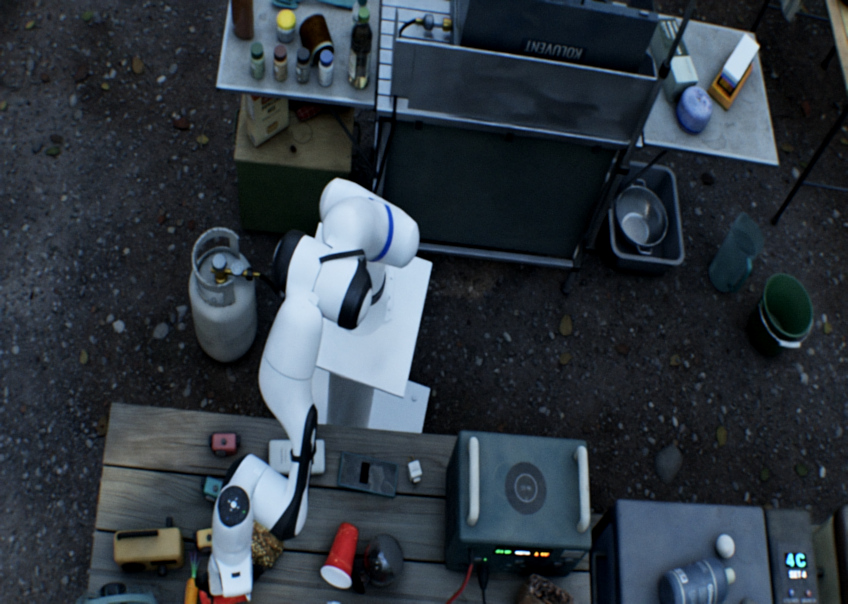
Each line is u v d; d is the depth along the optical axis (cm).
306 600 212.3
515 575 221.8
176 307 324.0
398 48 251.2
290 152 307.6
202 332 300.9
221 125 356.7
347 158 309.9
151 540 203.3
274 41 274.4
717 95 290.3
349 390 261.5
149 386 311.3
